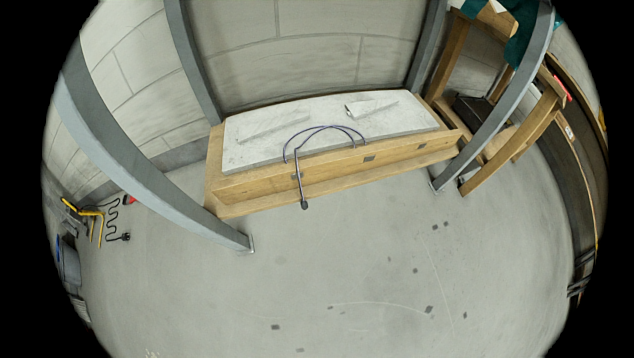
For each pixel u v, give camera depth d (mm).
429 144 397
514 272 392
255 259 470
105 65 132
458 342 293
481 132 354
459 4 302
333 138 431
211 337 310
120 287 279
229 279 428
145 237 444
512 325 240
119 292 261
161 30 201
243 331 345
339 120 466
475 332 297
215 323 342
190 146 564
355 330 369
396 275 456
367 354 322
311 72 504
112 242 377
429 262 472
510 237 486
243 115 472
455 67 589
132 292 297
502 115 271
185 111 442
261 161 390
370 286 441
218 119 463
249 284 428
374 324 378
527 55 128
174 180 591
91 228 340
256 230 518
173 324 295
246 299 403
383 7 346
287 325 372
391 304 409
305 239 513
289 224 535
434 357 281
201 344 284
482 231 516
